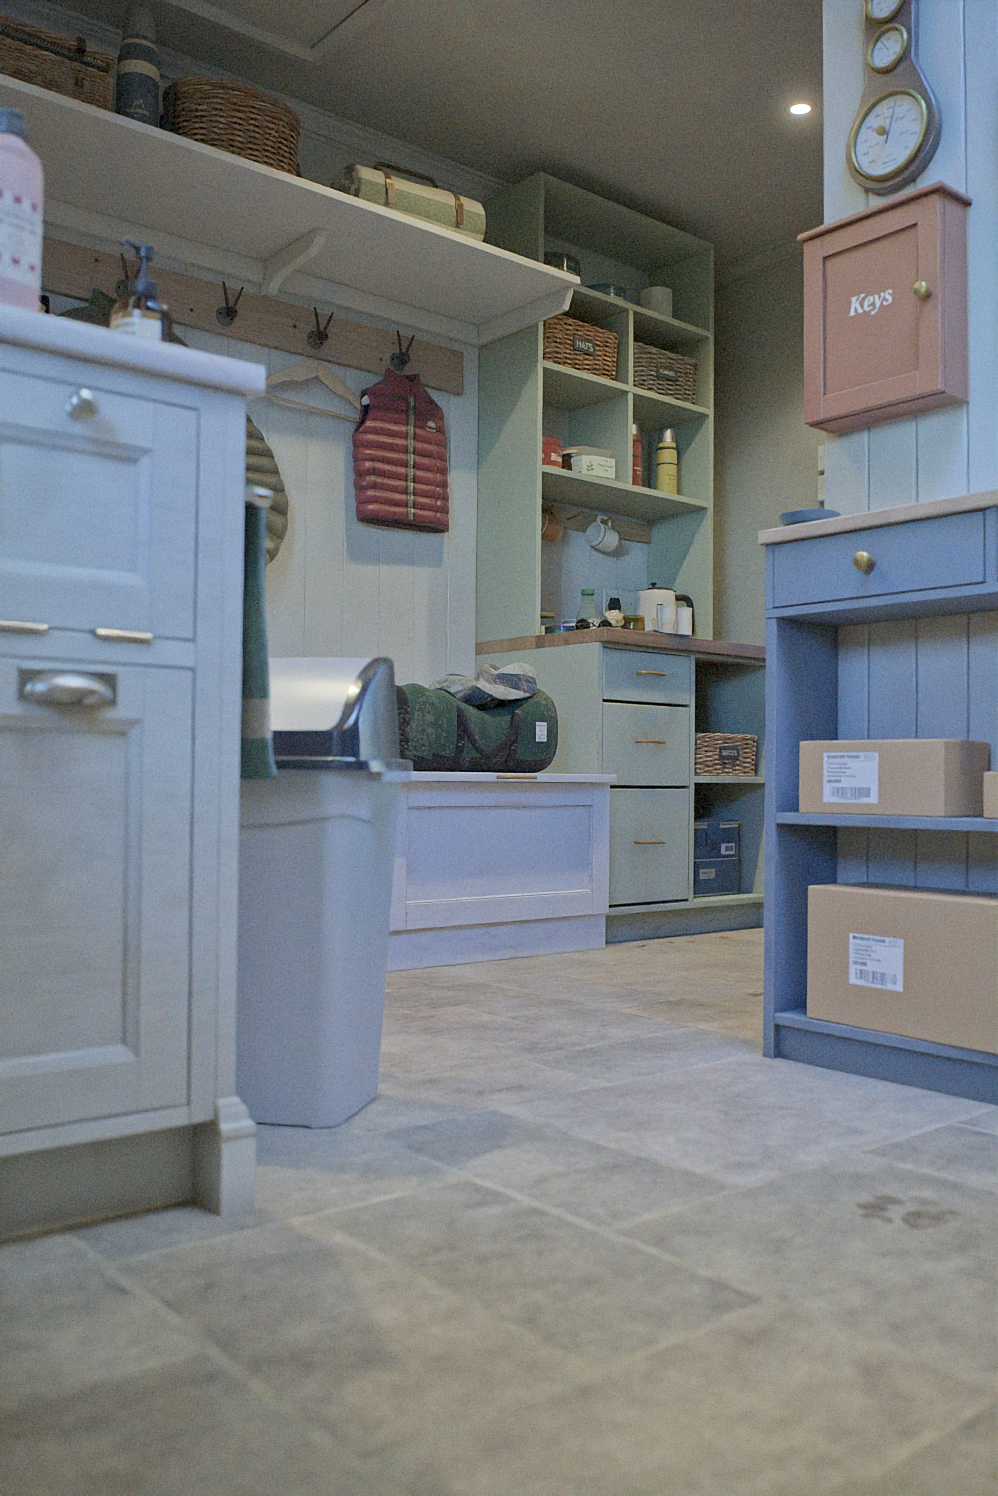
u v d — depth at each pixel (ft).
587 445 13.595
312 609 11.732
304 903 5.432
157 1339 3.368
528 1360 3.278
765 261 14.719
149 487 4.247
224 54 10.797
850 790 6.574
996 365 6.585
